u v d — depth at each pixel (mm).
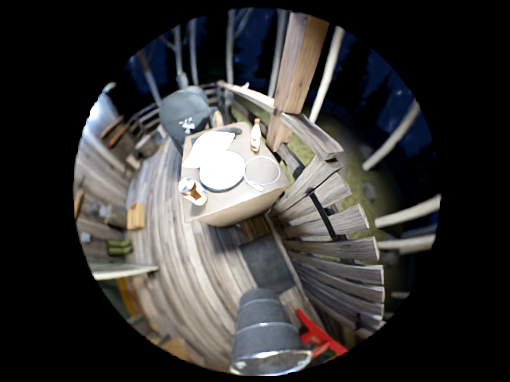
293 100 272
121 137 631
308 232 457
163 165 1288
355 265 187
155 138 1717
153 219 872
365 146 2177
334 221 280
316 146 246
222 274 753
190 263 748
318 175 304
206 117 626
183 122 553
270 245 944
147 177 1143
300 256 615
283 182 427
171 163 1318
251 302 493
